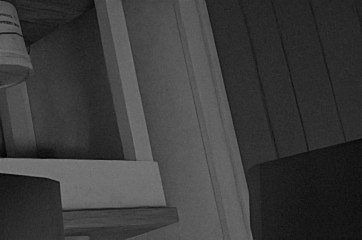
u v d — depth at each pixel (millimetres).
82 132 2609
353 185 89
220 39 2407
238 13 2369
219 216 2247
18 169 1952
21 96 2677
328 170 96
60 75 2689
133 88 2332
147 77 2439
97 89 2574
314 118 2203
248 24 2357
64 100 2671
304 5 2239
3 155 2640
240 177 2308
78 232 2072
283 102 2268
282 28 2282
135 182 2216
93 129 2578
